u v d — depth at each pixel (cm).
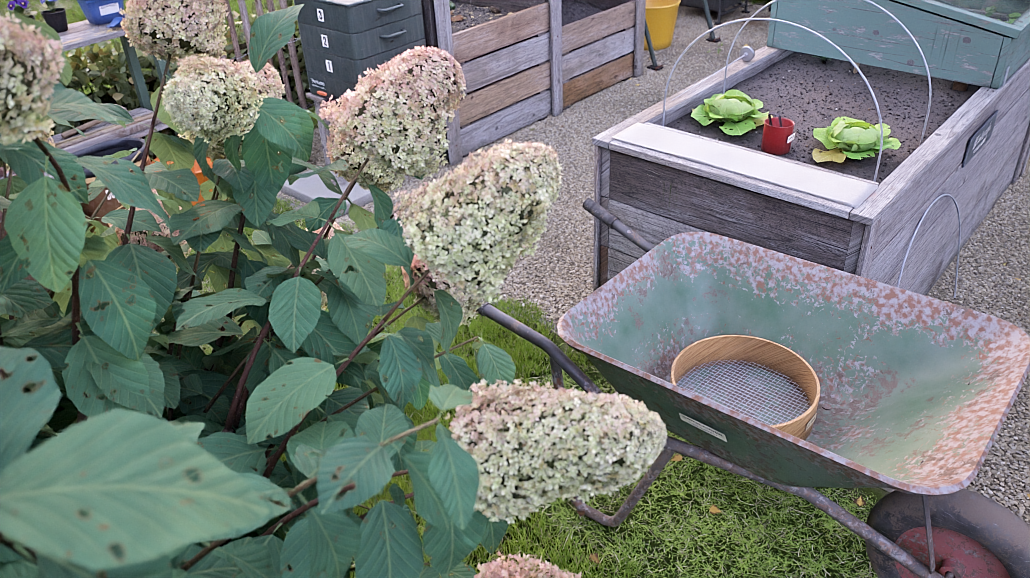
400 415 108.6
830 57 290.0
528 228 101.8
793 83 285.4
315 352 124.5
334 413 124.8
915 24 265.8
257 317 144.4
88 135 356.5
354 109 116.8
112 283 104.7
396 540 98.9
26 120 80.2
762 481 174.9
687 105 264.2
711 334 212.4
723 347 202.3
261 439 104.8
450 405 76.6
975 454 138.5
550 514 210.6
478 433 92.6
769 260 202.2
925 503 152.2
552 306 291.7
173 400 124.6
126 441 50.1
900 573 177.7
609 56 469.8
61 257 93.5
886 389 184.5
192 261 147.3
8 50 78.0
